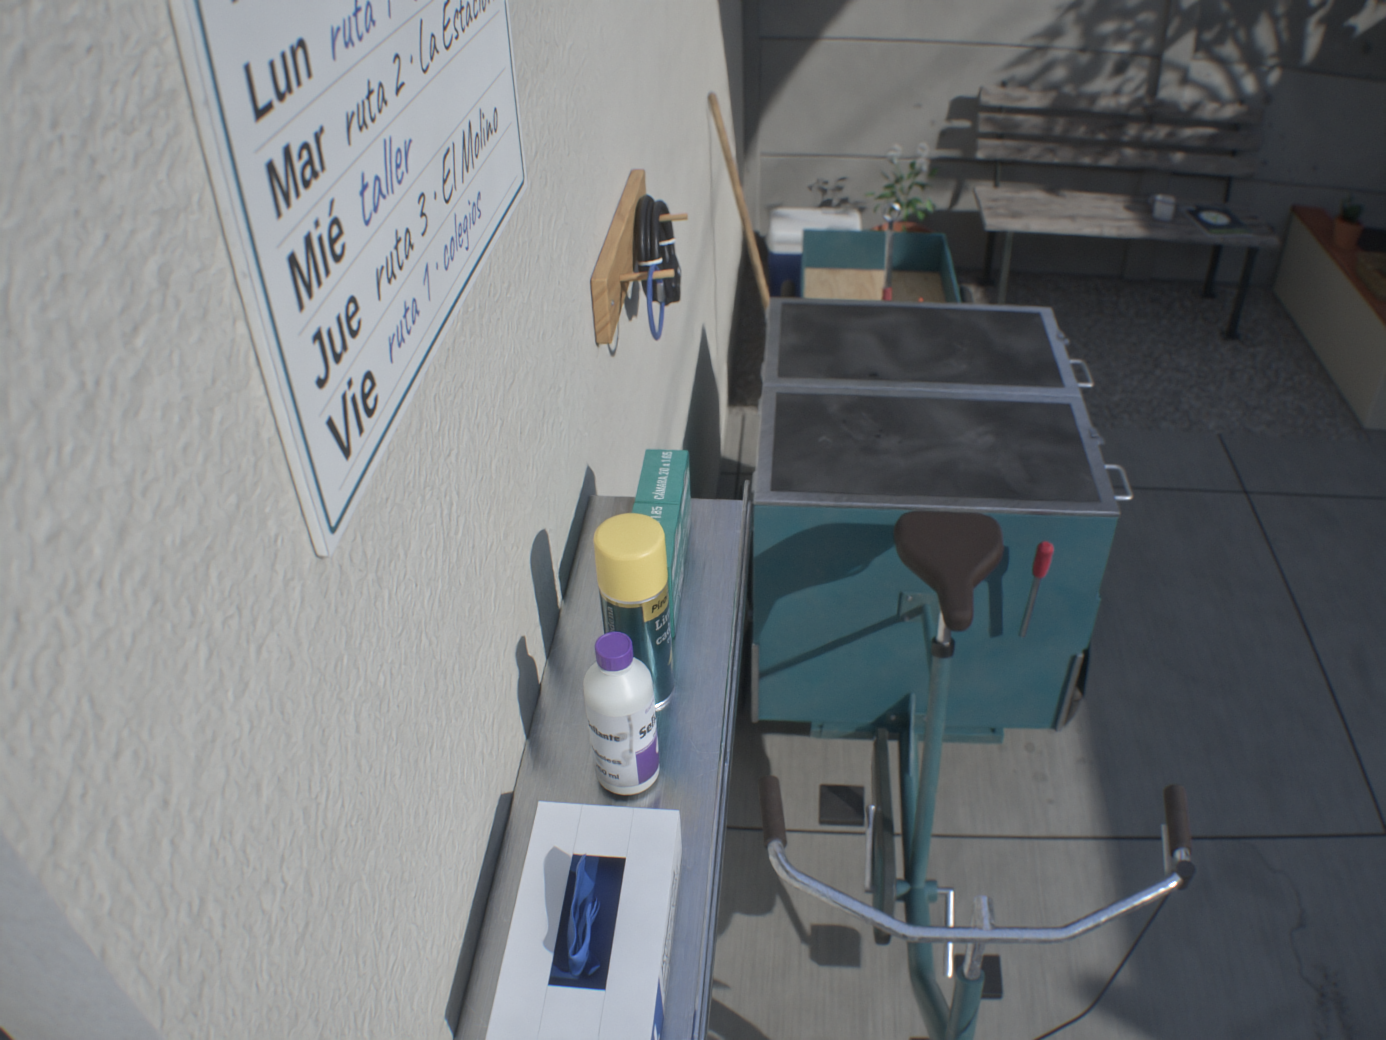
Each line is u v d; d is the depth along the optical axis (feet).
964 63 13.831
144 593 1.357
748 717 9.384
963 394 7.671
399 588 2.336
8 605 1.082
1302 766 8.663
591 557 4.191
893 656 7.554
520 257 3.242
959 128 14.405
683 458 4.100
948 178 14.871
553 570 3.875
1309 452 12.105
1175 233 13.324
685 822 3.253
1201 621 10.057
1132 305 14.889
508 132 2.914
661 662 3.499
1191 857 8.066
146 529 1.358
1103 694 9.419
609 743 3.165
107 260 1.236
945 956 6.758
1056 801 8.567
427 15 2.210
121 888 1.290
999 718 7.867
